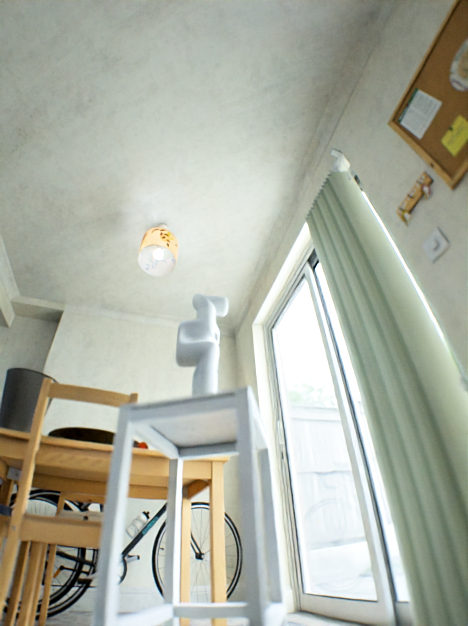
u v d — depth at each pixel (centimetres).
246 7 132.4
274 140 187.5
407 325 101.1
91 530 89.4
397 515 89.6
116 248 243.9
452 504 72.1
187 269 266.7
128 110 167.1
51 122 165.8
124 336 290.8
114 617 56.6
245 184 209.9
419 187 104.1
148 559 190.1
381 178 128.3
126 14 130.0
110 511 68.6
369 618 105.1
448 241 90.8
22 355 265.4
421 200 104.0
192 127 178.3
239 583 197.4
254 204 222.4
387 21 129.6
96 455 116.7
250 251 255.9
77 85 152.7
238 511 229.7
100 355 270.5
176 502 103.0
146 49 143.8
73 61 142.9
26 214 211.5
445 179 91.9
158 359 288.5
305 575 165.2
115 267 259.1
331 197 164.8
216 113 173.1
